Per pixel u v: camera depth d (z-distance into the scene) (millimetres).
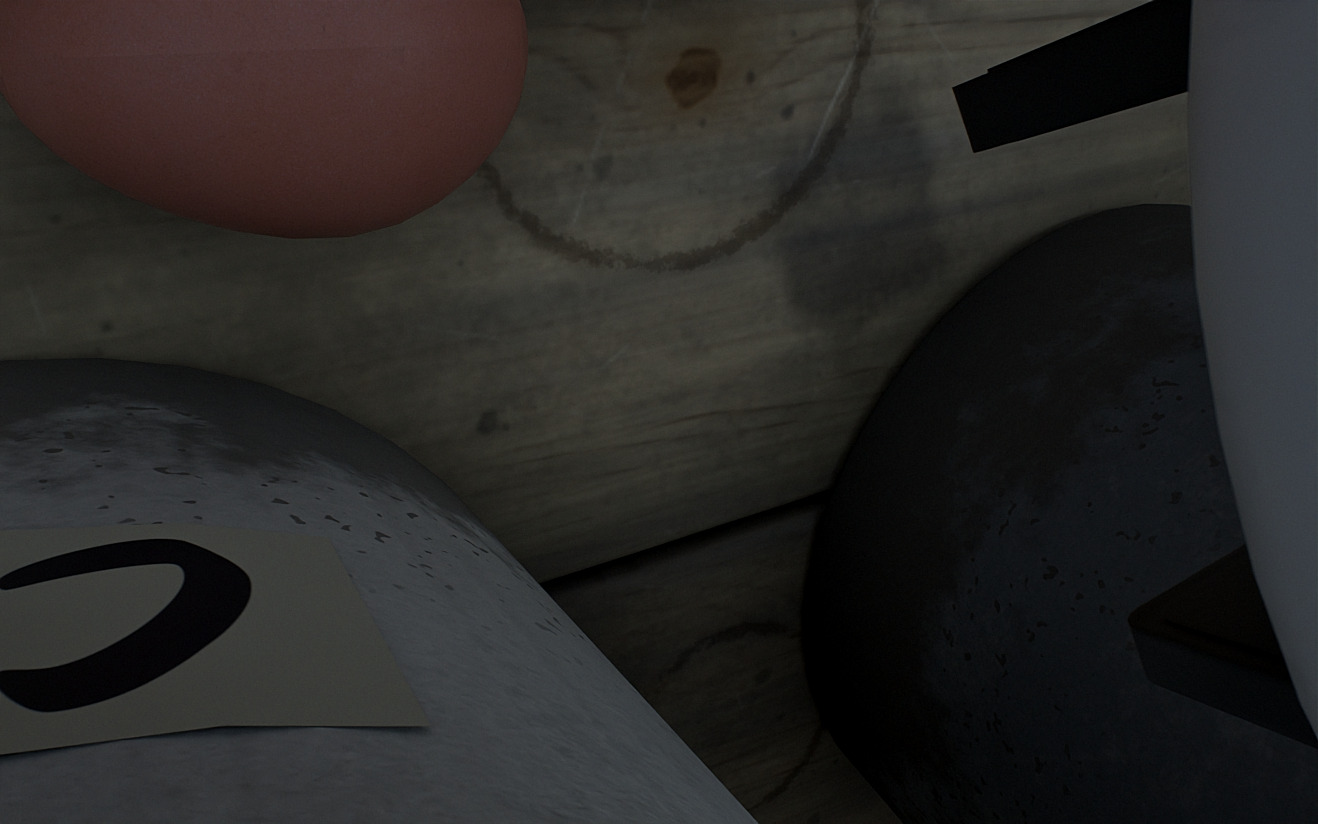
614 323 242
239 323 205
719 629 291
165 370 193
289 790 83
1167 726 191
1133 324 239
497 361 232
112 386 176
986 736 231
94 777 80
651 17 219
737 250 249
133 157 146
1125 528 210
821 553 288
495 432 238
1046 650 217
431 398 228
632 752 118
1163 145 300
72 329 192
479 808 89
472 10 150
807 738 324
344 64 140
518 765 99
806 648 310
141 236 191
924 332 285
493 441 239
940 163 267
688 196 238
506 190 219
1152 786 193
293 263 205
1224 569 68
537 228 225
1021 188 282
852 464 282
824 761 332
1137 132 294
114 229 189
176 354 201
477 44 152
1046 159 282
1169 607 67
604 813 98
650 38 221
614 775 107
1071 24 270
